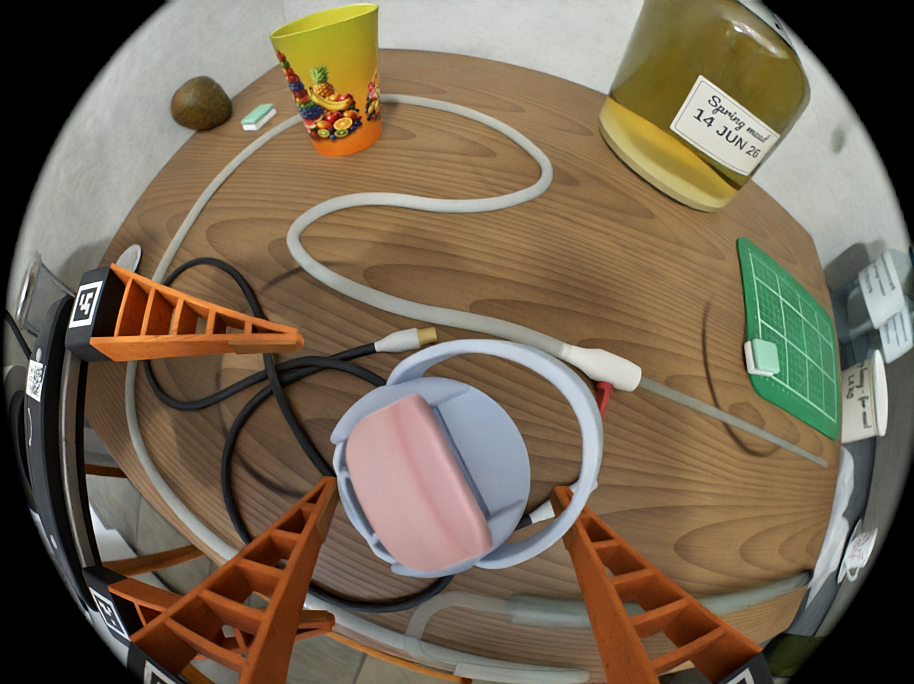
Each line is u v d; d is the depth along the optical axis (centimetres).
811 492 16.3
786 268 24.0
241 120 25.5
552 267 20.5
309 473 15.9
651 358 19.1
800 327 21.2
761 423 18.2
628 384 17.0
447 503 5.6
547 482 16.5
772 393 18.6
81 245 15.2
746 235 24.4
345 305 18.9
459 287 19.6
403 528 5.7
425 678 71.8
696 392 18.6
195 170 22.8
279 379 16.7
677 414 18.1
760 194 28.1
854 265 23.9
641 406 18.1
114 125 11.5
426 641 13.3
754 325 20.4
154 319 7.4
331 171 22.3
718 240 23.3
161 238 20.0
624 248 21.6
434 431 5.9
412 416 6.2
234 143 24.0
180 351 8.0
